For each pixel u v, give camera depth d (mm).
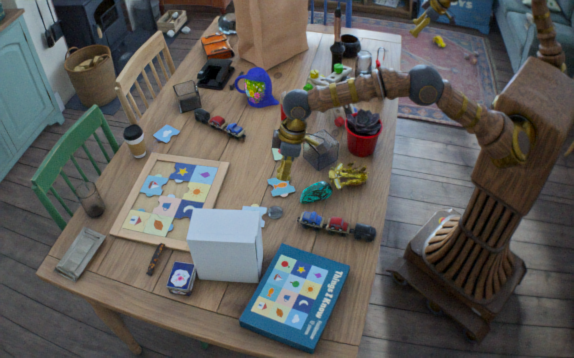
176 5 4019
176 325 1027
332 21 3442
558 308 1455
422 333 1577
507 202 1110
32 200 2440
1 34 2252
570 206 1826
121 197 1360
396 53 1735
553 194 1912
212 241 975
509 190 1084
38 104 2670
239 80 1719
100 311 1382
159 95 1718
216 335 995
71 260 1187
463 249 1417
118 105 2976
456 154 2254
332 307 961
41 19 2622
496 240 1291
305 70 1715
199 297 1079
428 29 3225
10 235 2264
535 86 989
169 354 1696
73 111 3015
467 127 928
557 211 1829
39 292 1979
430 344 1532
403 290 1744
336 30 1494
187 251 1178
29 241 2220
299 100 973
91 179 2505
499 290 1422
